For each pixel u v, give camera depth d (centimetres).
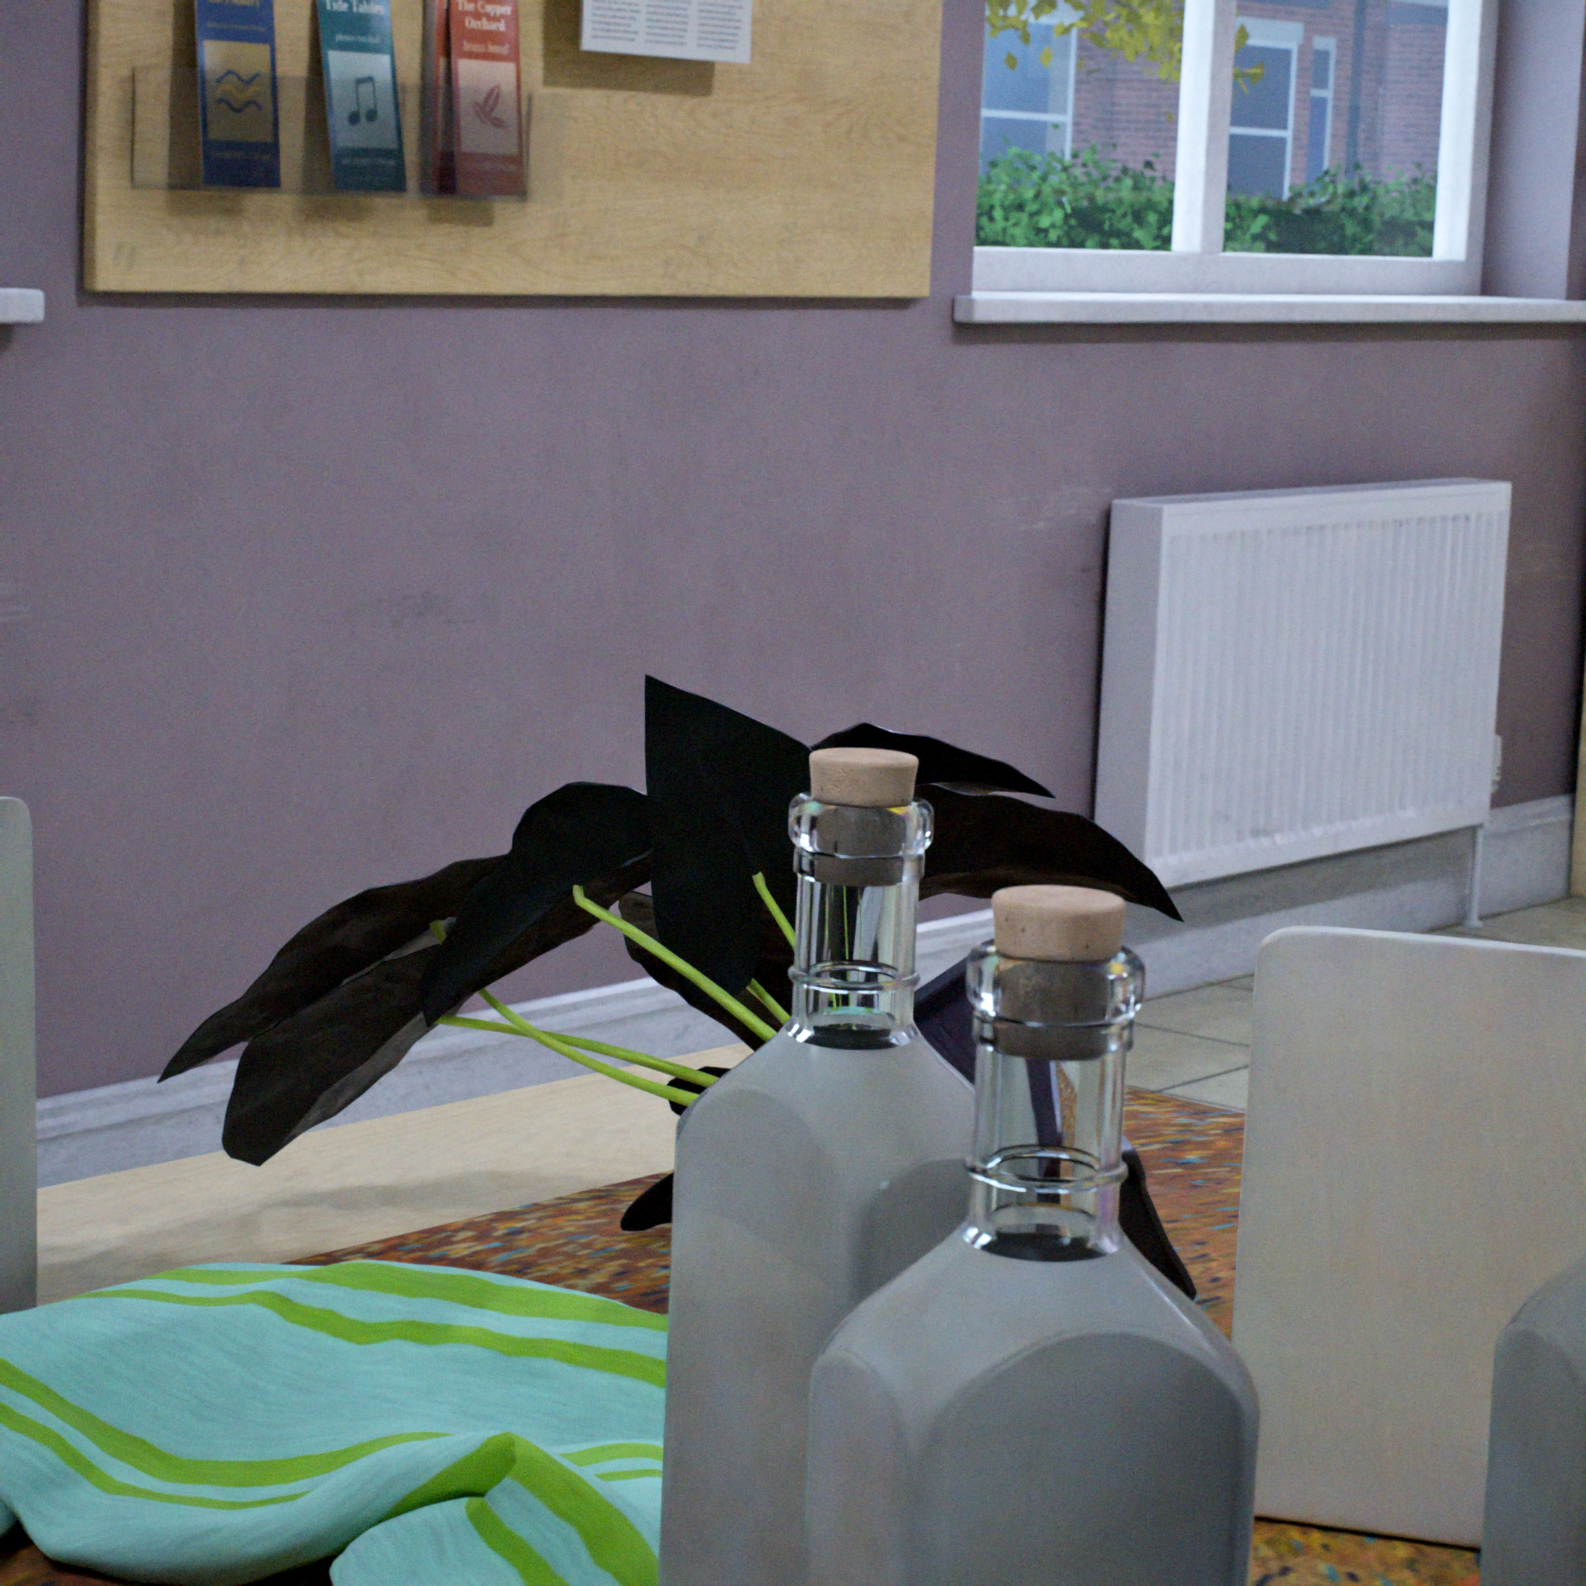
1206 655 504.3
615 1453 81.4
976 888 109.0
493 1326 88.0
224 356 376.3
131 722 372.6
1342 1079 83.4
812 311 446.0
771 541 445.2
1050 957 52.2
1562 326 586.7
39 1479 79.9
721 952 100.1
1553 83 584.4
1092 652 498.8
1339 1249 83.8
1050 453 486.3
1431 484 550.8
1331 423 537.9
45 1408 81.8
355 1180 111.4
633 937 99.3
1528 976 81.9
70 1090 372.2
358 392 391.0
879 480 459.6
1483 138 589.7
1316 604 524.0
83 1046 372.8
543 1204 109.0
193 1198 108.7
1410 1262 83.4
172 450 372.5
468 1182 111.7
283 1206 108.3
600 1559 73.7
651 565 429.3
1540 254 588.1
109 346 364.9
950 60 460.6
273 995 103.8
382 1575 74.2
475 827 412.1
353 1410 85.5
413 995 105.1
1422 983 82.6
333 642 392.4
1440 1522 83.9
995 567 480.0
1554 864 601.2
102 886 372.2
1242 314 510.4
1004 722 485.5
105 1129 373.9
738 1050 130.2
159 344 369.6
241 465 379.7
